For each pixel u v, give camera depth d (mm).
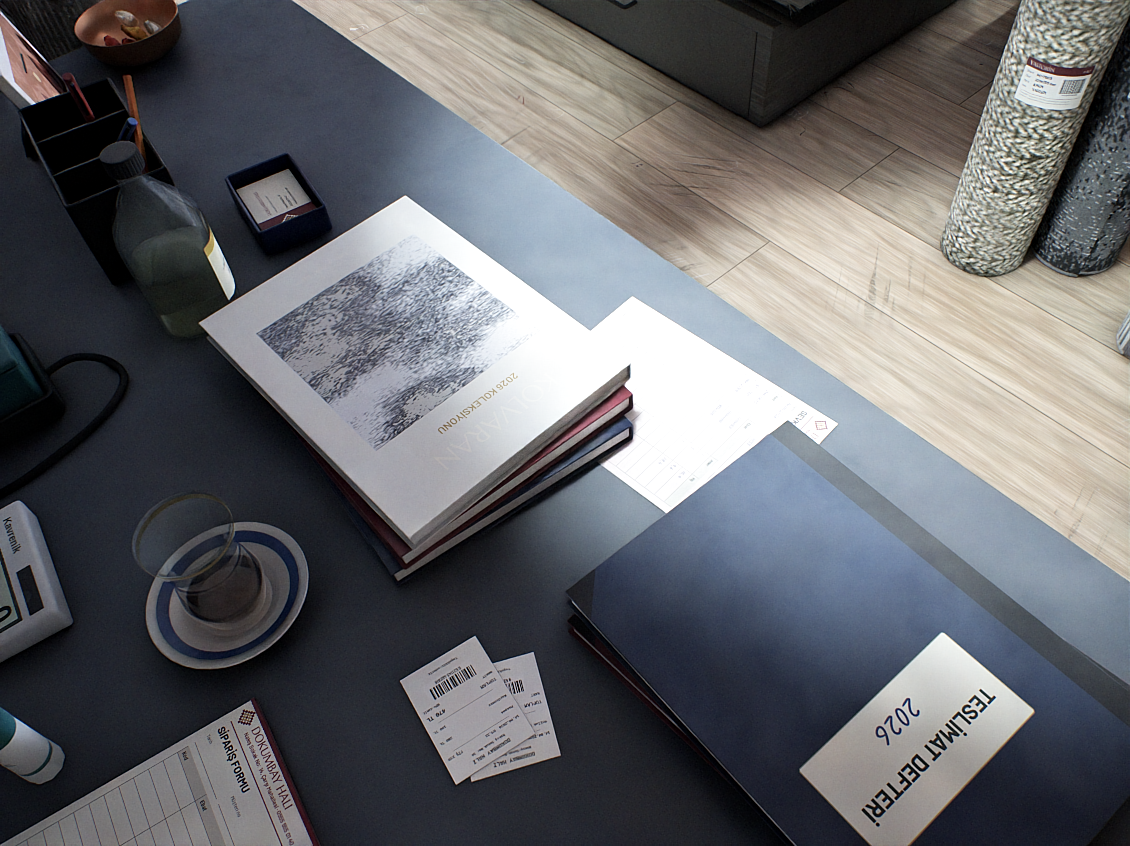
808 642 580
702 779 570
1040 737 537
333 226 900
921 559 609
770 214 1978
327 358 720
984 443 1597
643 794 566
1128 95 1528
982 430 1613
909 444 707
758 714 555
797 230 1943
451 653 627
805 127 2148
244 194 912
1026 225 1728
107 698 625
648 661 579
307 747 597
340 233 893
